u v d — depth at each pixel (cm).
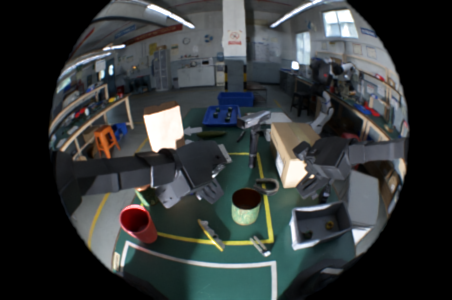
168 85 604.4
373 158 13.2
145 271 23.3
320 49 326.6
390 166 102.6
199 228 42.0
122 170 12.7
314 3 157.1
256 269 28.5
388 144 10.1
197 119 116.6
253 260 31.5
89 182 8.8
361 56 164.9
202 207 49.7
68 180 5.6
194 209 48.7
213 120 113.4
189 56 572.9
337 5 140.6
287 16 311.2
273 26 486.1
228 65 256.1
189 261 30.8
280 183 58.6
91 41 286.1
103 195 127.8
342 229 32.0
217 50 573.8
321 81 167.7
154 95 549.3
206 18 501.0
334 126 248.3
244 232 40.7
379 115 142.9
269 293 19.3
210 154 25.4
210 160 24.6
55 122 86.7
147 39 533.5
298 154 39.1
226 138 90.9
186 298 17.0
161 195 28.8
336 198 46.8
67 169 6.4
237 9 202.3
